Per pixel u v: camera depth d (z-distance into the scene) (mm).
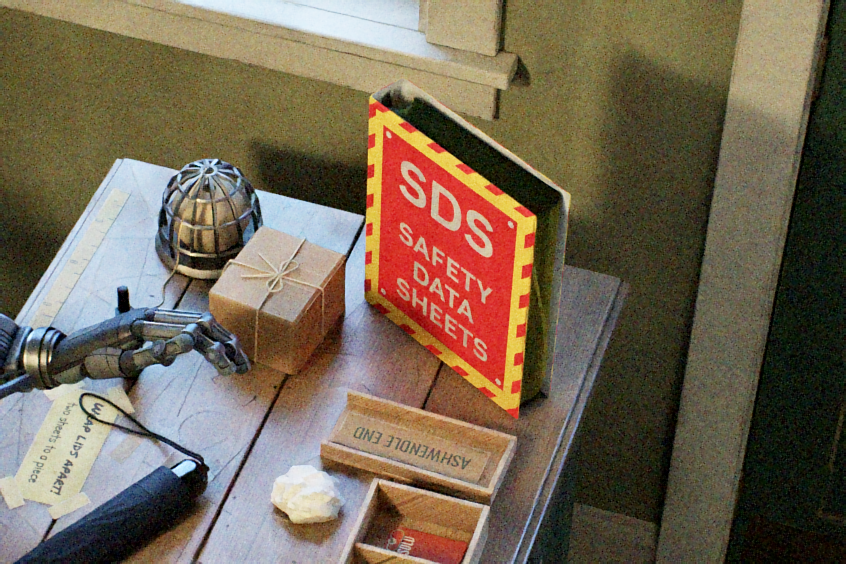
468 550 2535
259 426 2718
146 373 2771
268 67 3252
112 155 3481
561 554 3197
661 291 3324
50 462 2668
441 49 3124
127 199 2980
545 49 3105
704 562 3638
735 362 3341
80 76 3395
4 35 3388
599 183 3228
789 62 2974
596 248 3308
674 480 3538
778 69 2986
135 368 2450
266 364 2782
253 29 3169
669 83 3079
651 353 3409
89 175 3523
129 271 2890
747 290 3246
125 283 2875
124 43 3327
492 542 2609
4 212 3634
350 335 2826
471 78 3109
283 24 3151
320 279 2768
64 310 2839
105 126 3446
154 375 2769
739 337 3308
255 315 2735
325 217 2969
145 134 3432
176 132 3410
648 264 3298
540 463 2693
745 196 3138
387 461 2658
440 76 3169
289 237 2817
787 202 3149
